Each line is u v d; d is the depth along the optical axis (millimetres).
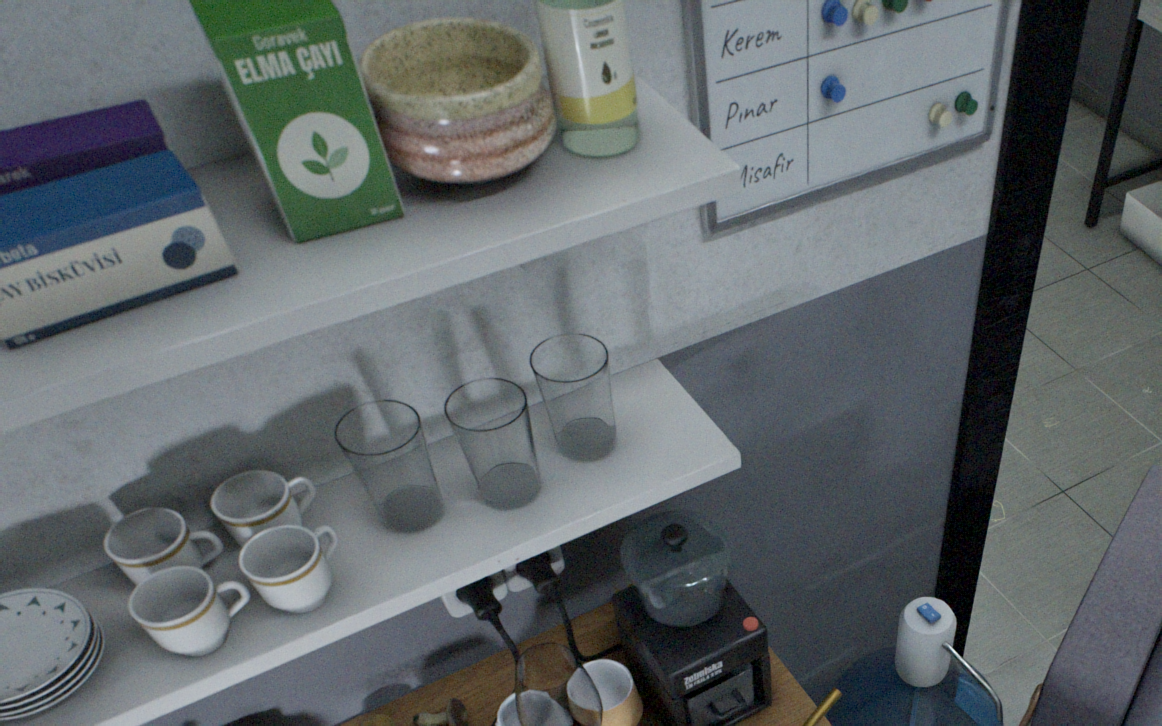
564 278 1008
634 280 1053
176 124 750
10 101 691
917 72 1061
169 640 857
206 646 877
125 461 892
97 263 647
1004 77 1140
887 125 1084
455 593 1142
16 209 633
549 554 1182
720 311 1141
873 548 1624
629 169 792
